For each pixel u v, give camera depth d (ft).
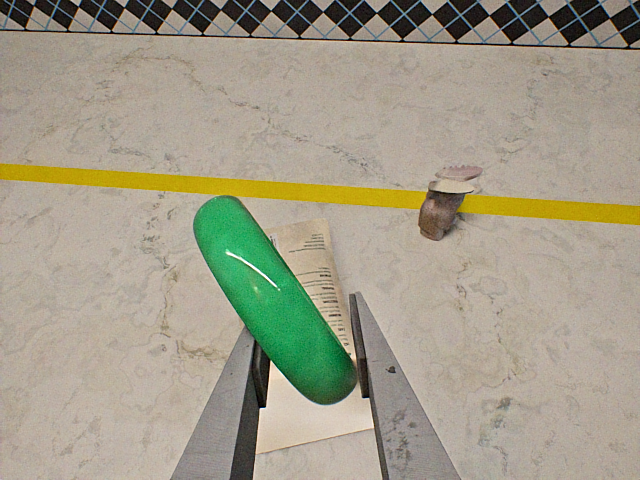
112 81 2.506
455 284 1.694
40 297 1.778
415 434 0.321
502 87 2.274
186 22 2.633
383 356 0.401
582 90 2.225
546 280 1.679
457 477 0.288
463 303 1.650
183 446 1.443
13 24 2.817
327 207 1.930
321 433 1.429
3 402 1.558
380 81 2.360
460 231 1.821
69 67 2.604
